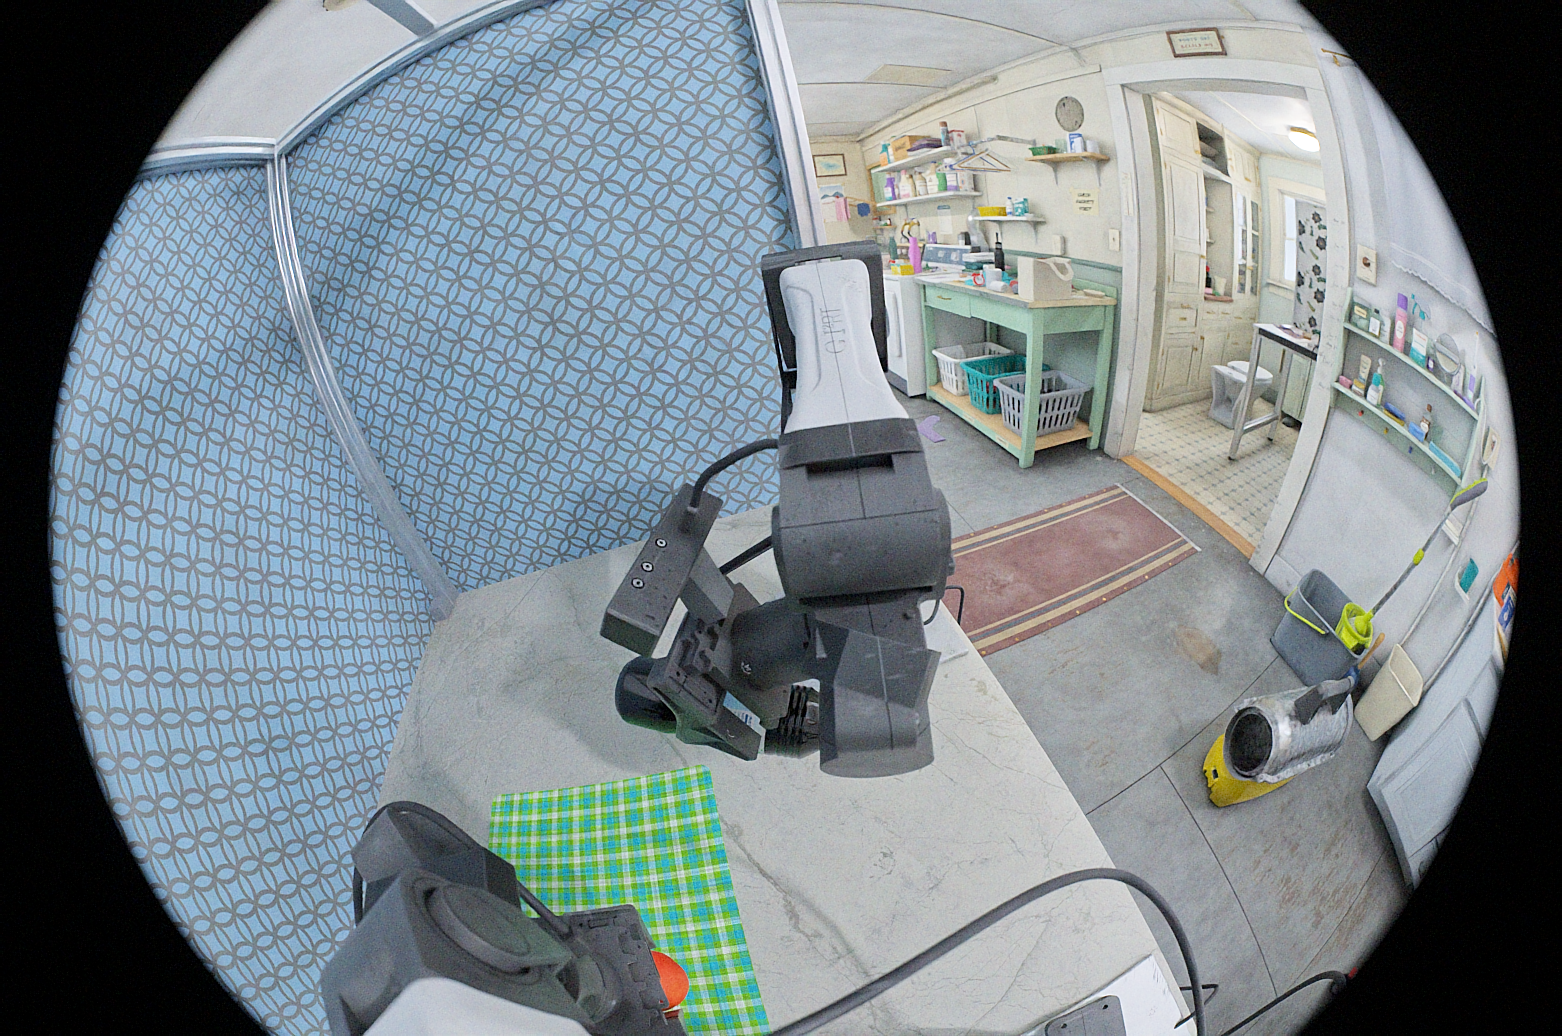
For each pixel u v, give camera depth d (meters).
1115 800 0.839
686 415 0.739
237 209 0.176
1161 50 0.592
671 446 0.762
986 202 2.373
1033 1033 0.146
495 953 0.063
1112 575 1.481
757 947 0.281
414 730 0.516
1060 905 0.251
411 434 0.612
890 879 0.322
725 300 0.649
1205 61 0.441
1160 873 0.613
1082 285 1.908
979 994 0.203
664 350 0.670
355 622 0.505
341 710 0.409
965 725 0.443
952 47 1.333
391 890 0.060
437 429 0.625
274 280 0.326
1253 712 0.620
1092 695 1.126
